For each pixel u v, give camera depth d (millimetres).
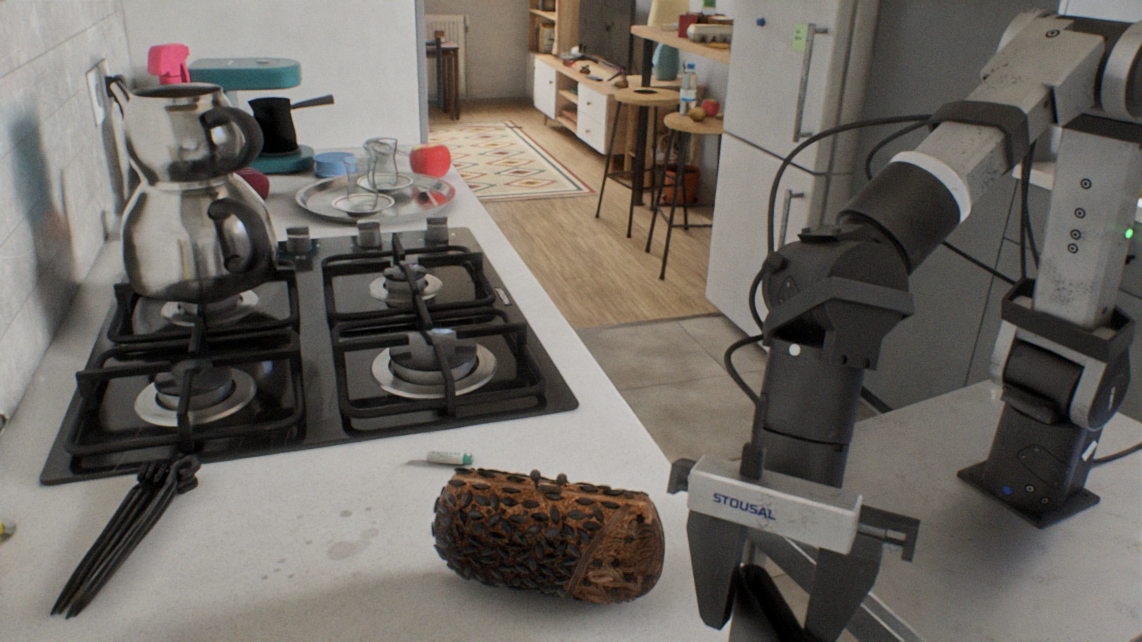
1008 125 502
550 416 860
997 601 637
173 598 614
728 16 4279
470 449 802
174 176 938
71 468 745
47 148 1040
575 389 911
